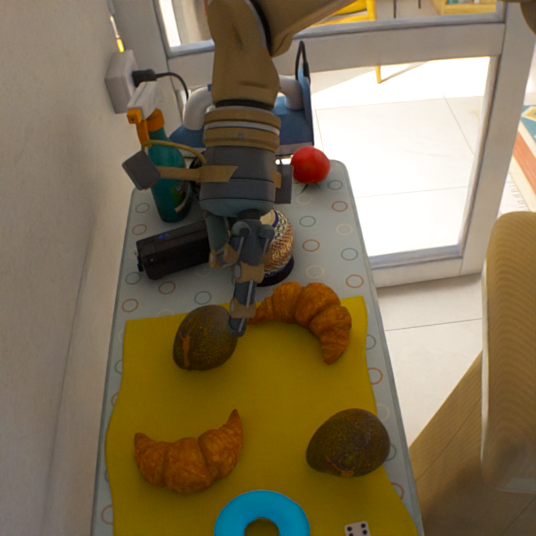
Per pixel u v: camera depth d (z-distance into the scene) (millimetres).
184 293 804
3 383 530
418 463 1012
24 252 615
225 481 620
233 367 718
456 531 843
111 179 979
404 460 616
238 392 694
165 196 852
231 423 641
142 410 689
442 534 870
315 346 726
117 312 794
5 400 529
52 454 615
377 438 560
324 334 701
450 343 1686
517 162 2177
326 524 577
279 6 394
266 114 421
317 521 581
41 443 593
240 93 419
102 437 671
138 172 407
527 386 457
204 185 437
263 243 418
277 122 433
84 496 685
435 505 826
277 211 766
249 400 685
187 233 799
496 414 483
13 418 539
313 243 841
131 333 767
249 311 422
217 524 558
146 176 410
